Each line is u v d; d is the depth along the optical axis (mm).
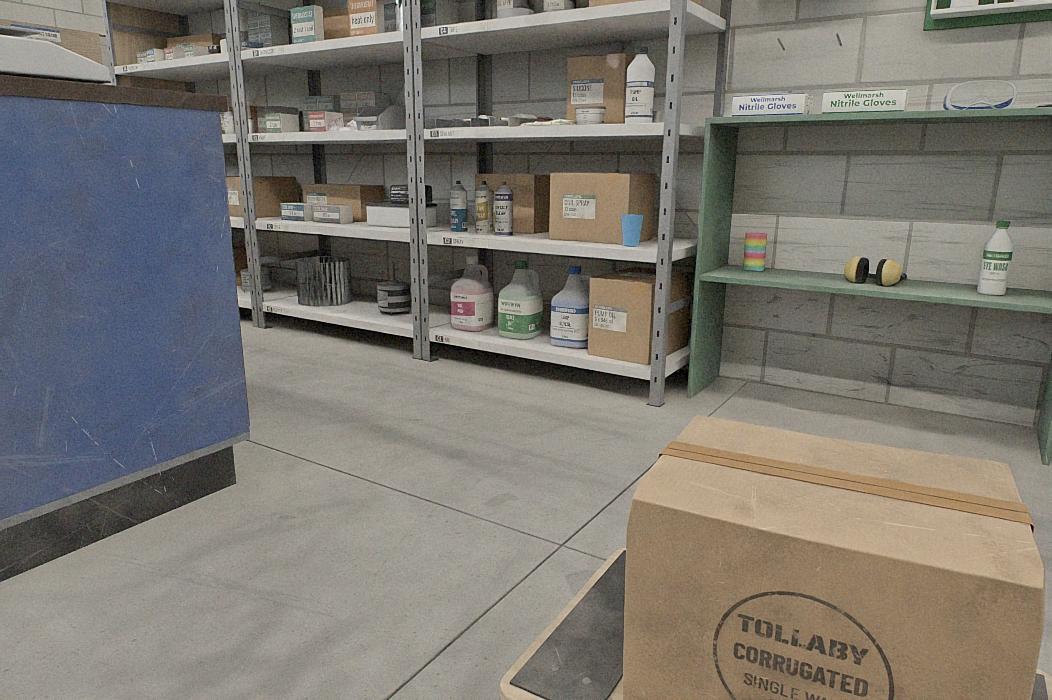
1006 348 2099
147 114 1413
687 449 874
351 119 3100
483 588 1298
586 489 1696
